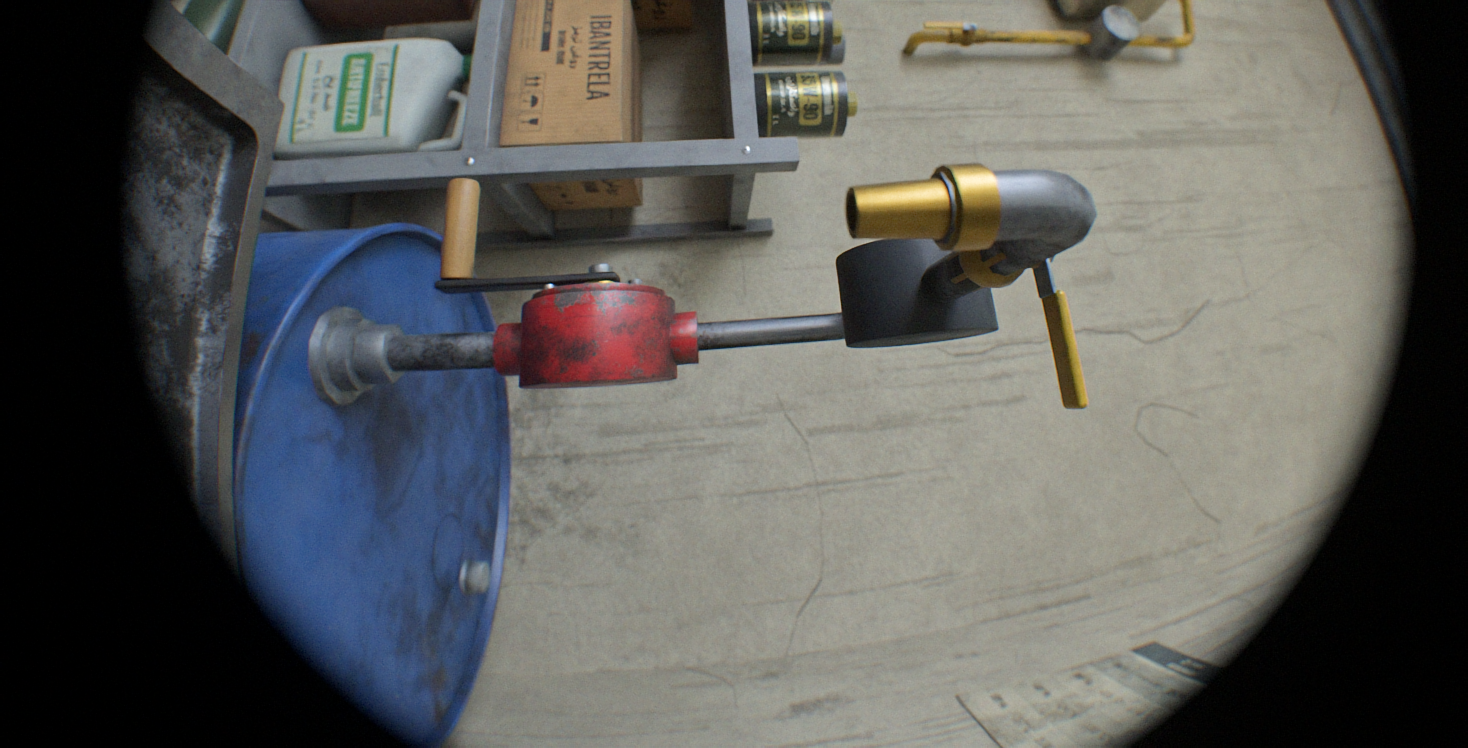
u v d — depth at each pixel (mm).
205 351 267
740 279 1001
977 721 563
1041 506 915
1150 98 1224
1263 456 972
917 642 806
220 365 267
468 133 686
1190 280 1082
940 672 699
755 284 1001
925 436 940
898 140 1124
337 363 429
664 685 730
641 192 960
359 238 483
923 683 675
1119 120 1194
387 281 550
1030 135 1157
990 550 886
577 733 596
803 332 493
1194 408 994
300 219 820
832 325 496
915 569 867
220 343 270
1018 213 181
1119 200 1127
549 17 808
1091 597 869
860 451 923
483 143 683
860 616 837
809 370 960
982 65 1205
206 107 275
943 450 935
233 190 298
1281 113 1258
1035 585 871
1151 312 1051
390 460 522
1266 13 1373
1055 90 1202
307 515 386
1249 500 941
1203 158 1185
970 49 1216
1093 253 1081
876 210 178
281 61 778
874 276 347
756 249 1022
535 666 770
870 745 546
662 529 857
